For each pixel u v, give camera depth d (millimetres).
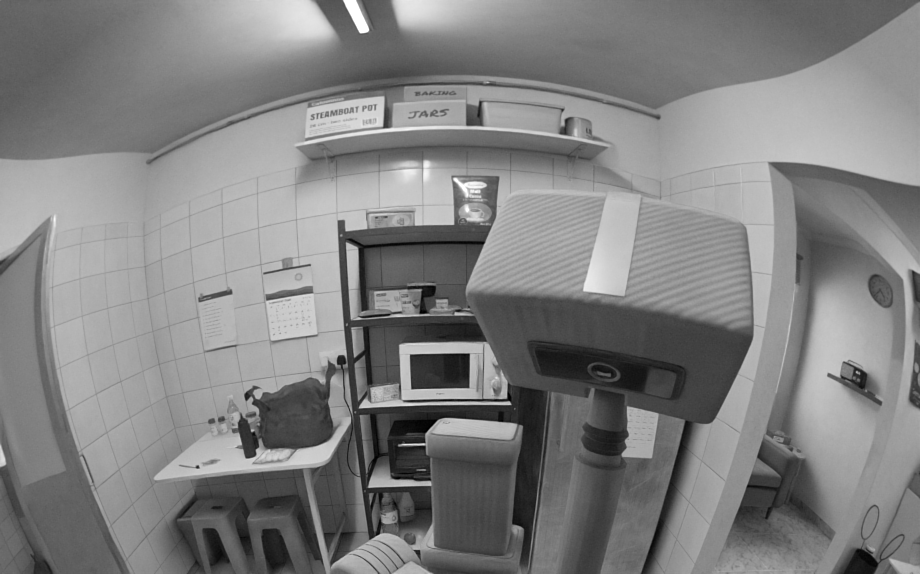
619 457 351
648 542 1792
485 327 252
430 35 411
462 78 873
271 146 1054
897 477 1501
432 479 490
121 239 1044
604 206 192
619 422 325
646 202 183
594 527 386
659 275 179
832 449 2413
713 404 240
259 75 470
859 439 2081
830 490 2506
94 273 976
